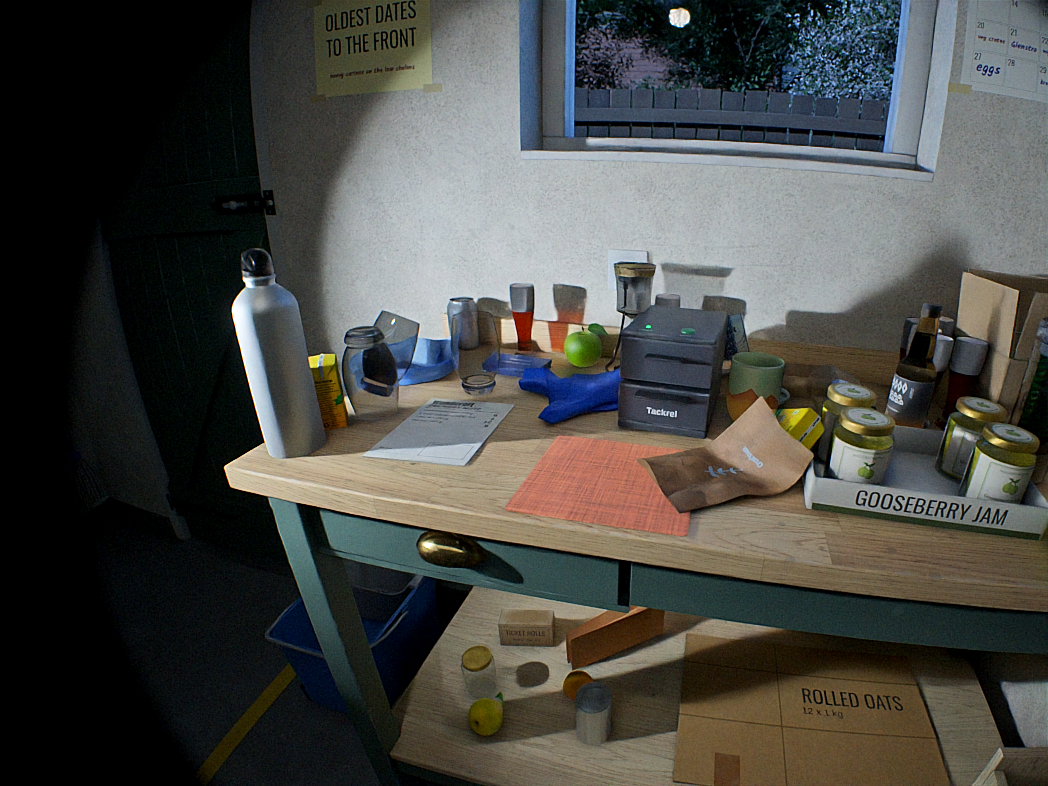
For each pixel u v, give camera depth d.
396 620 1.213
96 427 1.621
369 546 0.687
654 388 0.740
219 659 1.294
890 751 0.962
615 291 1.070
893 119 0.962
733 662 1.176
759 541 0.543
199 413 1.457
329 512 0.676
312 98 1.008
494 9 0.887
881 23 3.385
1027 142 0.816
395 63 0.954
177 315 1.347
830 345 1.023
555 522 0.559
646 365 0.733
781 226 0.960
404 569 0.694
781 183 0.930
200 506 1.637
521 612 1.208
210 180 1.155
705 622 1.299
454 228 1.076
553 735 0.995
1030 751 0.533
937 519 0.568
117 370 1.467
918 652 1.212
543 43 1.002
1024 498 0.596
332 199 1.097
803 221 0.949
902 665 1.166
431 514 0.582
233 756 1.036
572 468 0.663
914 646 1.230
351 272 1.162
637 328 0.736
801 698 1.086
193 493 1.623
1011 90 0.787
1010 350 0.702
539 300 1.108
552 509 0.577
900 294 0.968
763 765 0.942
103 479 1.739
